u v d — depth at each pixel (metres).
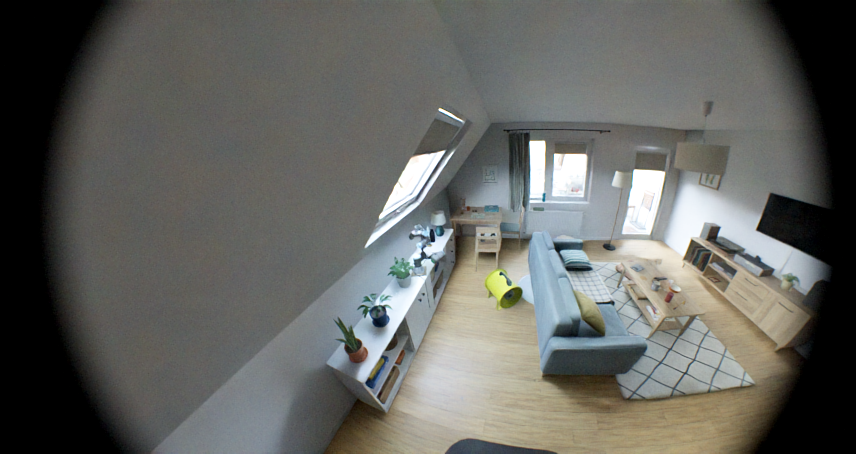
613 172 2.937
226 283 0.340
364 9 0.246
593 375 1.226
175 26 0.072
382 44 0.347
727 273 1.202
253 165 0.278
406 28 0.359
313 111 0.332
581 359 1.100
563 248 2.600
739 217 1.218
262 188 0.328
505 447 0.887
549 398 1.167
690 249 1.918
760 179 0.904
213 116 0.167
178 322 0.225
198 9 0.079
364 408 1.246
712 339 0.936
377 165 0.771
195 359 0.296
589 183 3.252
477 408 1.219
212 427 0.361
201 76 0.125
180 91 0.113
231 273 0.345
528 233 3.835
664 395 0.791
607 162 2.924
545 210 3.630
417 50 0.455
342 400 1.174
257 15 0.133
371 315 1.425
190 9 0.074
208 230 0.244
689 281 1.737
